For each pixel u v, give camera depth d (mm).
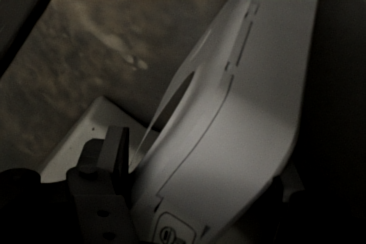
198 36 296
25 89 358
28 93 358
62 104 351
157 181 181
